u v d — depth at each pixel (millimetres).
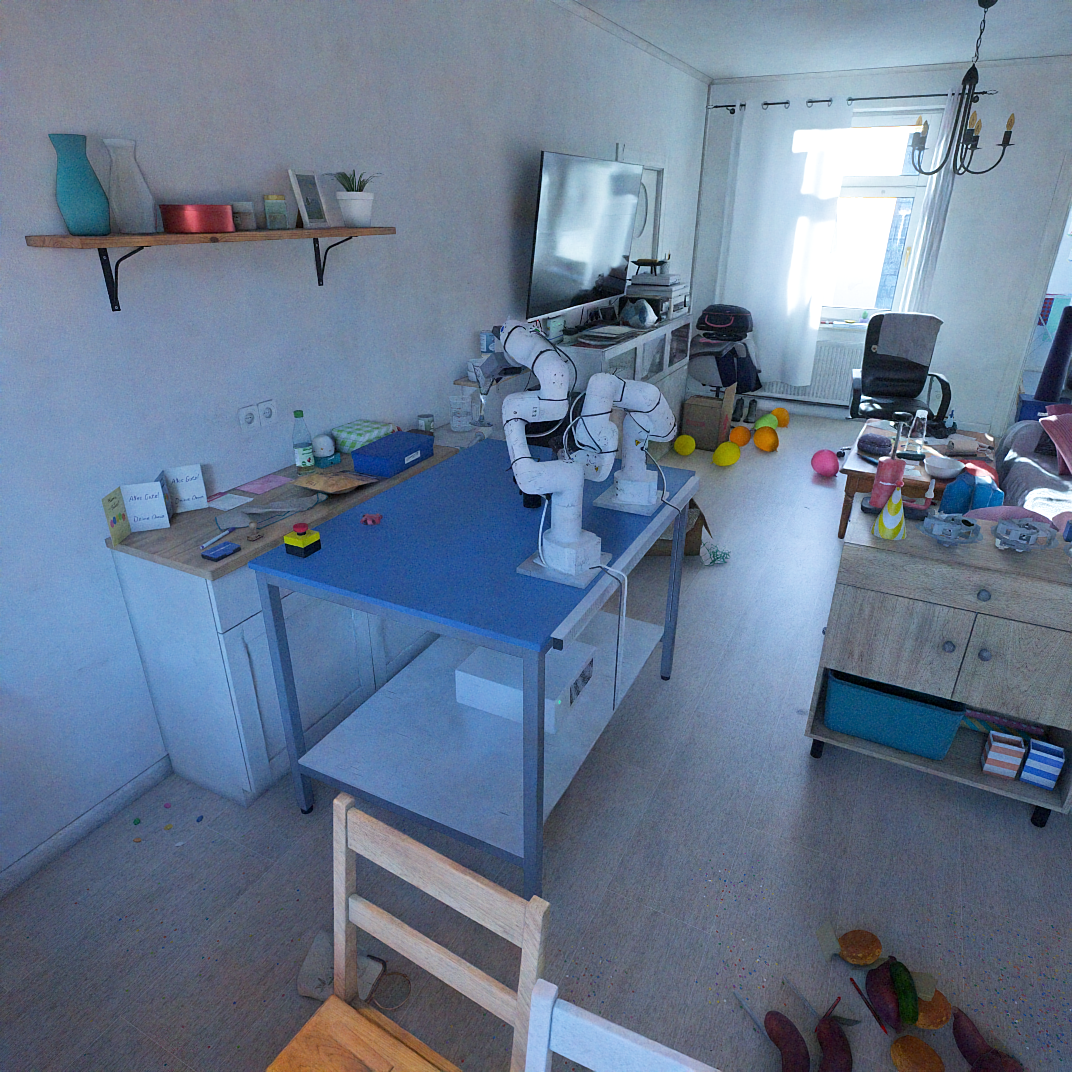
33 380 1846
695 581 3773
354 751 2251
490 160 3477
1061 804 2218
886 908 2018
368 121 2710
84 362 1952
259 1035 1700
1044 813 2256
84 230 1751
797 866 2145
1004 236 5648
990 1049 1624
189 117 2079
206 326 2265
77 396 1953
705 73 5872
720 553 4080
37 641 1988
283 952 1889
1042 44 4762
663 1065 860
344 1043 1203
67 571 2024
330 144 2568
